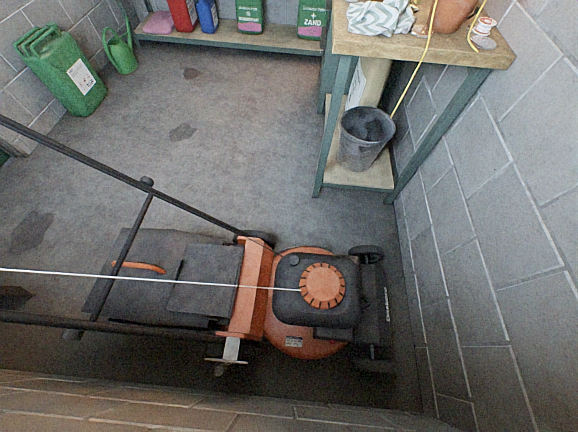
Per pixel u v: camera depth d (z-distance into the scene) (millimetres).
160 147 1645
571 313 514
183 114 1819
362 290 1061
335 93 886
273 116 1851
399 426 739
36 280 1182
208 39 2139
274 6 2235
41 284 1174
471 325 783
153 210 1402
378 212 1461
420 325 1074
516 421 607
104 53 2057
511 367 634
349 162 1314
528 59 674
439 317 948
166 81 2010
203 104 1885
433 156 1103
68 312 1118
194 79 2040
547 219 581
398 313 1178
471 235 822
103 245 1285
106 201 1419
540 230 595
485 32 757
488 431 683
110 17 2081
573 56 564
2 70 1382
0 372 928
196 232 1345
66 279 1191
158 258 949
